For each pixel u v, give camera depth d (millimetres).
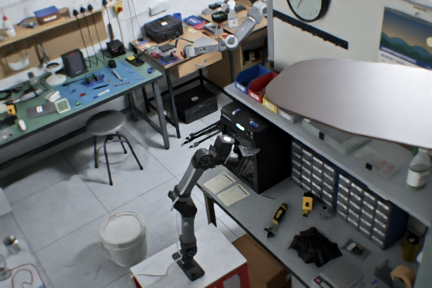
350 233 2417
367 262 2280
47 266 3523
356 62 450
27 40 3878
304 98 390
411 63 1982
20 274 2526
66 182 4190
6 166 4203
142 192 4011
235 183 2758
